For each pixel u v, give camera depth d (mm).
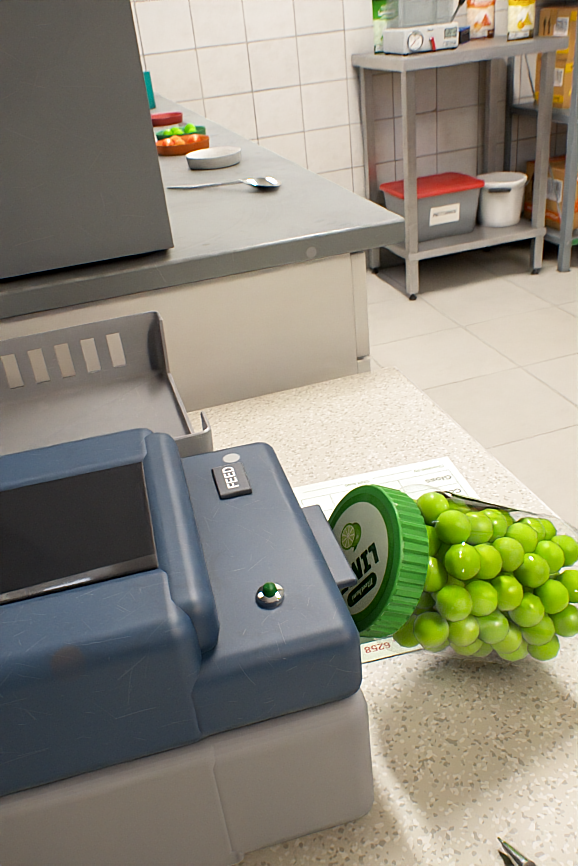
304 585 344
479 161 3408
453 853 373
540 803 391
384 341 2775
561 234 3151
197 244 822
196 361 847
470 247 3059
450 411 2277
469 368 2515
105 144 727
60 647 290
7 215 729
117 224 763
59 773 310
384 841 381
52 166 722
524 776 405
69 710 296
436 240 3115
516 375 2438
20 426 667
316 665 318
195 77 2906
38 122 701
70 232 754
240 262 800
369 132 3135
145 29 2784
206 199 1010
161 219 774
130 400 690
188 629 298
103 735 306
